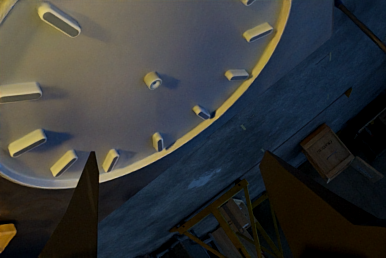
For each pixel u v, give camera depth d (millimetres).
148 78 197
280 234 5946
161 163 320
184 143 291
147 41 176
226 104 287
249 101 325
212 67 233
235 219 4496
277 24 237
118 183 300
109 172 266
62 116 182
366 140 5855
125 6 149
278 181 156
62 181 233
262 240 6020
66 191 256
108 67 174
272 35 246
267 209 6134
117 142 238
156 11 163
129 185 317
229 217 4531
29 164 197
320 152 4321
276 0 213
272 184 160
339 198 138
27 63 140
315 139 4365
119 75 184
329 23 292
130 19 157
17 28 124
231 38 219
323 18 278
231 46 226
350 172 5817
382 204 5497
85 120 197
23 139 174
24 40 130
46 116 174
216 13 190
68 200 269
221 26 202
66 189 253
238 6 196
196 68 223
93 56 162
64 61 153
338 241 128
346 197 5734
